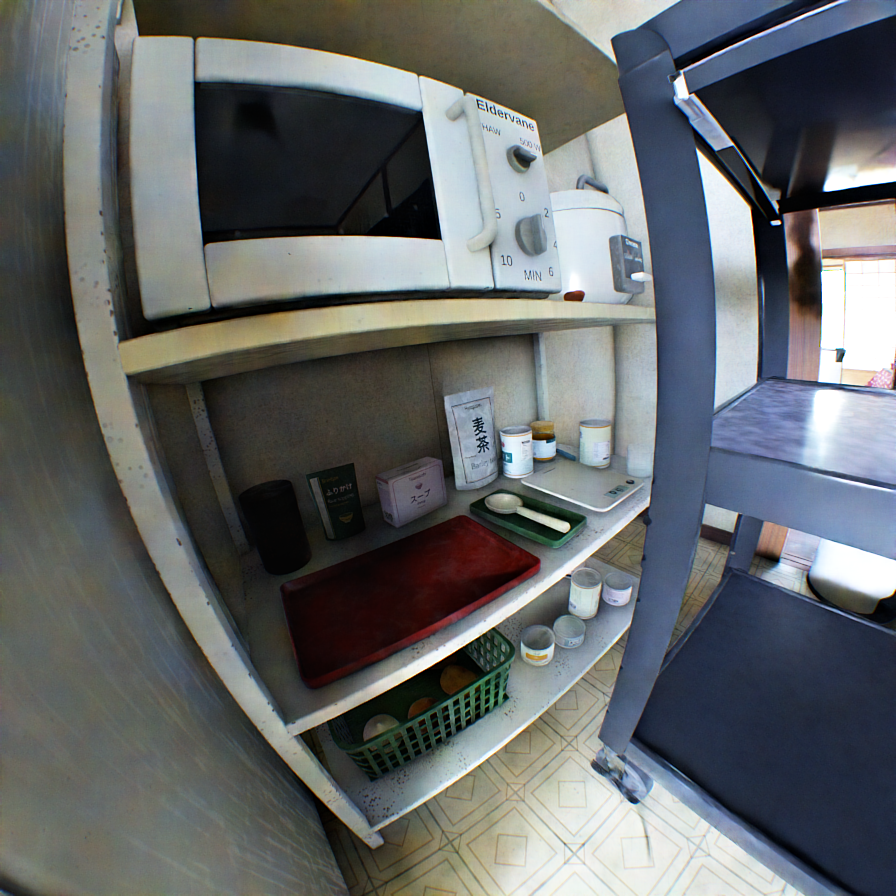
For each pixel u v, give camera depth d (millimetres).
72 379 209
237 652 221
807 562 753
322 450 673
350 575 486
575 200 457
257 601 443
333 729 409
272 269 220
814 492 160
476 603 381
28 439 139
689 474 249
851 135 107
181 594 193
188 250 185
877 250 1891
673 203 194
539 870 307
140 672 186
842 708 257
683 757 313
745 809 213
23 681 81
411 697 598
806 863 122
